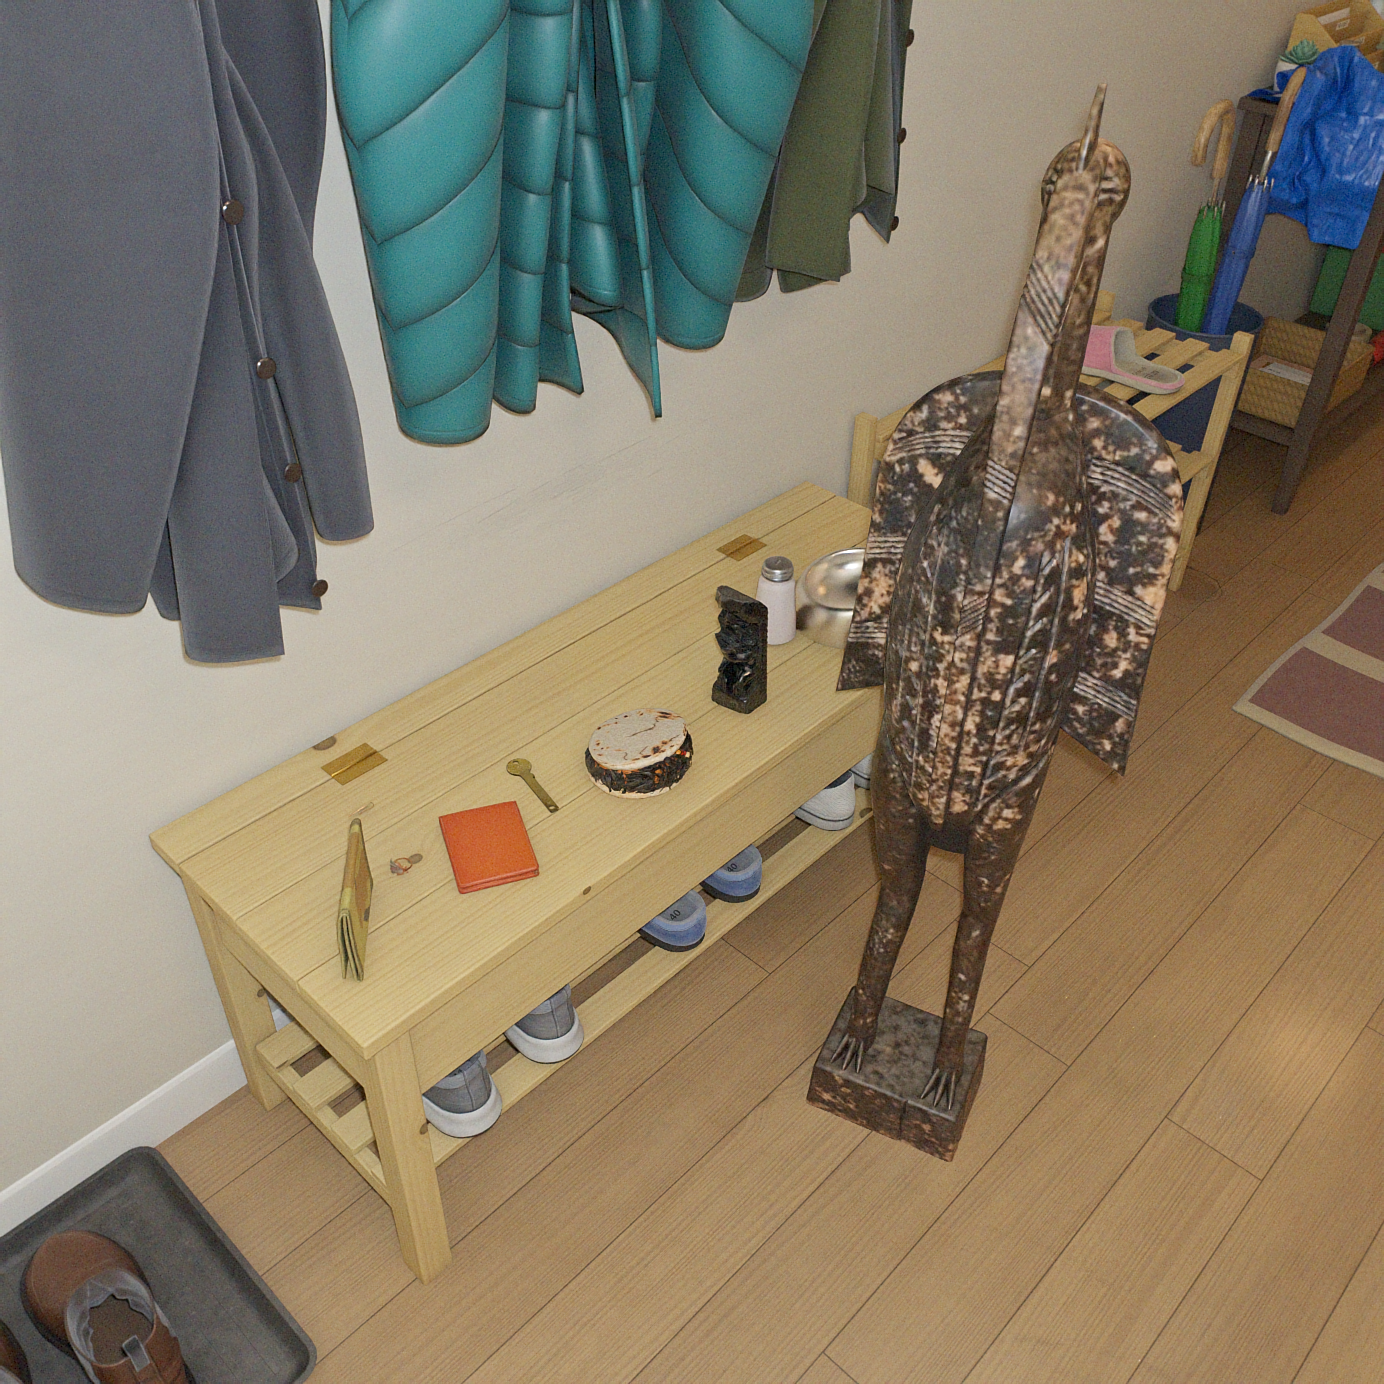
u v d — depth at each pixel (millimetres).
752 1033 1736
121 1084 1511
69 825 1303
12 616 1162
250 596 1118
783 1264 1485
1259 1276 1484
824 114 1428
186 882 1399
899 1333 1425
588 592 1741
